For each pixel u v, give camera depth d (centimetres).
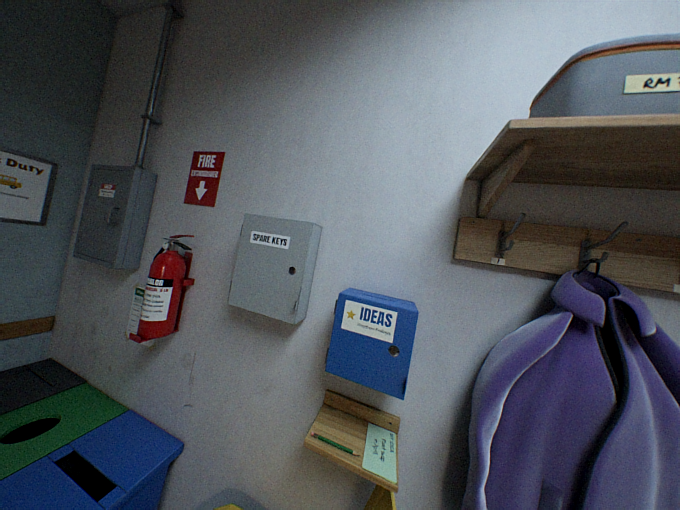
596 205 46.8
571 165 40.7
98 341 95.3
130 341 88.9
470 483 39.8
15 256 93.6
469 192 54.6
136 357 87.1
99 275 98.9
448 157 56.8
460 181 55.5
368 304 48.3
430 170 58.0
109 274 96.7
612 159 36.9
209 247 79.8
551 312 43.3
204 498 71.7
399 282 58.1
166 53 96.9
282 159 73.0
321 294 64.7
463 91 57.0
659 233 43.4
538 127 32.8
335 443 47.8
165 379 81.3
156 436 76.1
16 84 87.1
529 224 48.6
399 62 63.0
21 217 93.2
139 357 86.5
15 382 88.0
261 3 81.6
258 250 63.4
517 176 48.4
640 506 32.8
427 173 58.1
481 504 37.6
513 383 39.4
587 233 45.3
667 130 29.0
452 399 52.1
